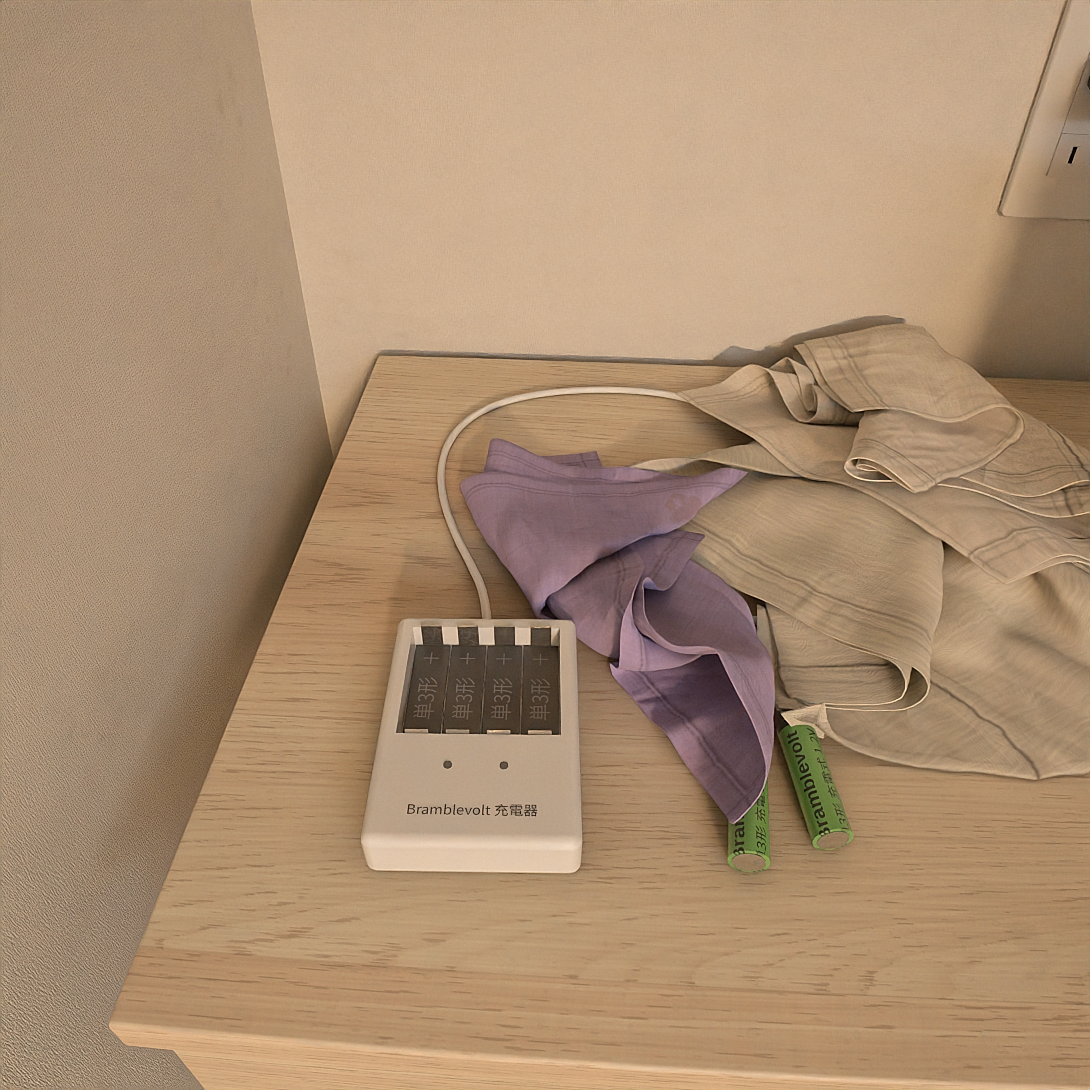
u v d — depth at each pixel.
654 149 0.493
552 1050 0.254
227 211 0.442
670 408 0.523
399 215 0.528
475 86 0.477
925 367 0.488
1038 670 0.360
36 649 0.299
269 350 0.511
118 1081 0.363
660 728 0.343
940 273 0.529
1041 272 0.523
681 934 0.280
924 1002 0.263
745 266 0.535
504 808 0.291
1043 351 0.558
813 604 0.382
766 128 0.481
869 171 0.492
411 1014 0.261
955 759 0.329
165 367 0.384
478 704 0.338
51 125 0.292
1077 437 0.501
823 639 0.372
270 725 0.344
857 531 0.404
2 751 0.282
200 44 0.400
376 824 0.287
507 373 0.555
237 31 0.441
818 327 0.558
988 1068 0.249
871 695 0.350
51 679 0.308
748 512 0.430
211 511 0.440
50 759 0.309
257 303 0.489
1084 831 0.307
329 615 0.391
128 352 0.352
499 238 0.533
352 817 0.313
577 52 0.462
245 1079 0.301
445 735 0.314
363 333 0.583
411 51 0.467
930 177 0.492
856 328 0.557
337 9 0.455
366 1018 0.261
